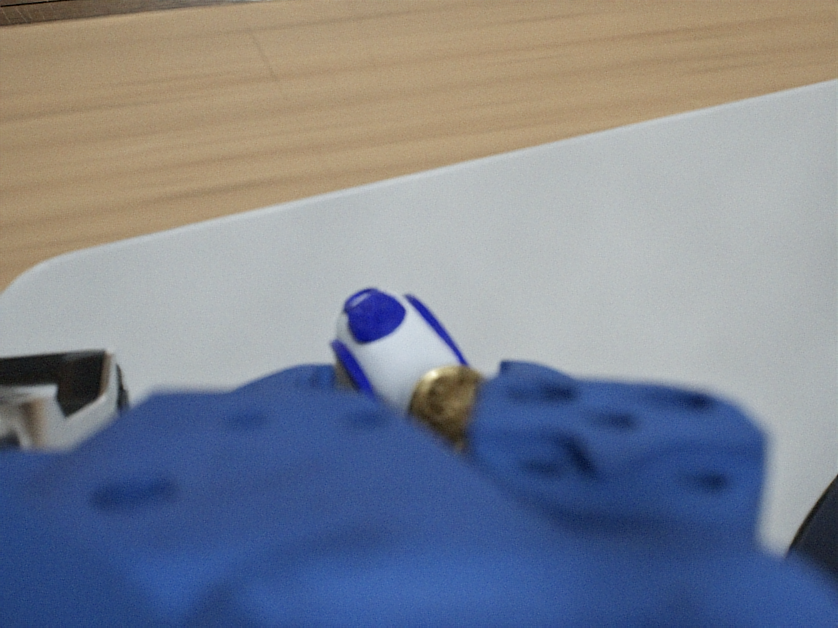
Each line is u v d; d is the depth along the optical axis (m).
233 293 0.156
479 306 0.169
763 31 0.186
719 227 0.183
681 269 0.181
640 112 0.179
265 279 0.157
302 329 0.160
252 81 0.157
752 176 0.185
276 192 0.159
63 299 0.148
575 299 0.175
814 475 0.193
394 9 0.164
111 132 0.151
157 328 0.153
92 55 0.149
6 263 0.147
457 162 0.168
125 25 0.151
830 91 0.189
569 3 0.173
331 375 0.122
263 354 0.158
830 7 0.191
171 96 0.153
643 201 0.178
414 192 0.164
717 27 0.183
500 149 0.171
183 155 0.154
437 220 0.166
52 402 0.103
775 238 0.187
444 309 0.167
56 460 0.055
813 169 0.189
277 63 0.158
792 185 0.188
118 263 0.150
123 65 0.151
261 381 0.107
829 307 0.192
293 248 0.158
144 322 0.152
